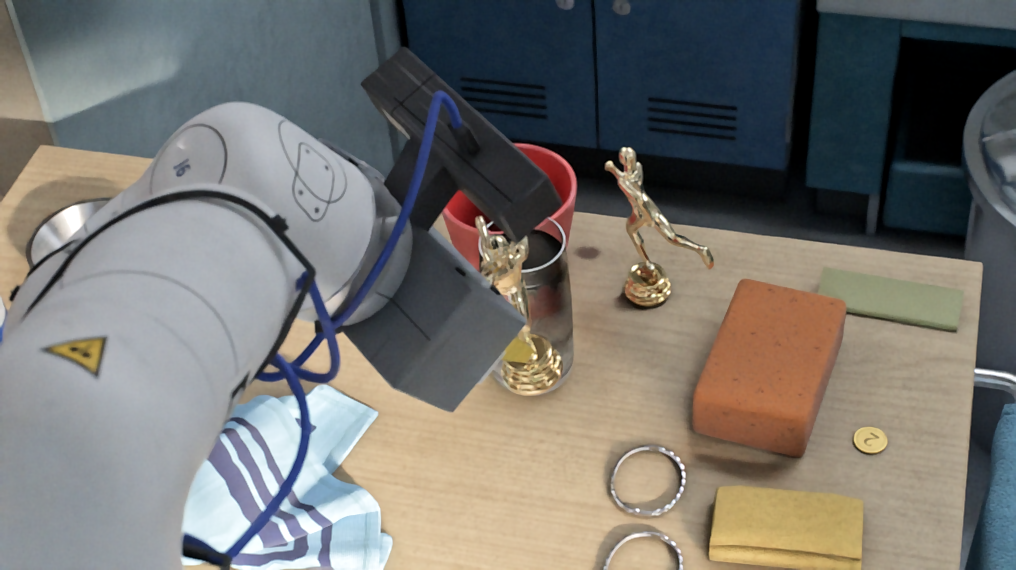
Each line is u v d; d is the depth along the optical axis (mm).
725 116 2550
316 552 1142
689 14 2432
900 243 2627
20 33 1508
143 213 622
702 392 1185
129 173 1463
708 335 1285
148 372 526
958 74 2651
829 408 1226
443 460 1212
